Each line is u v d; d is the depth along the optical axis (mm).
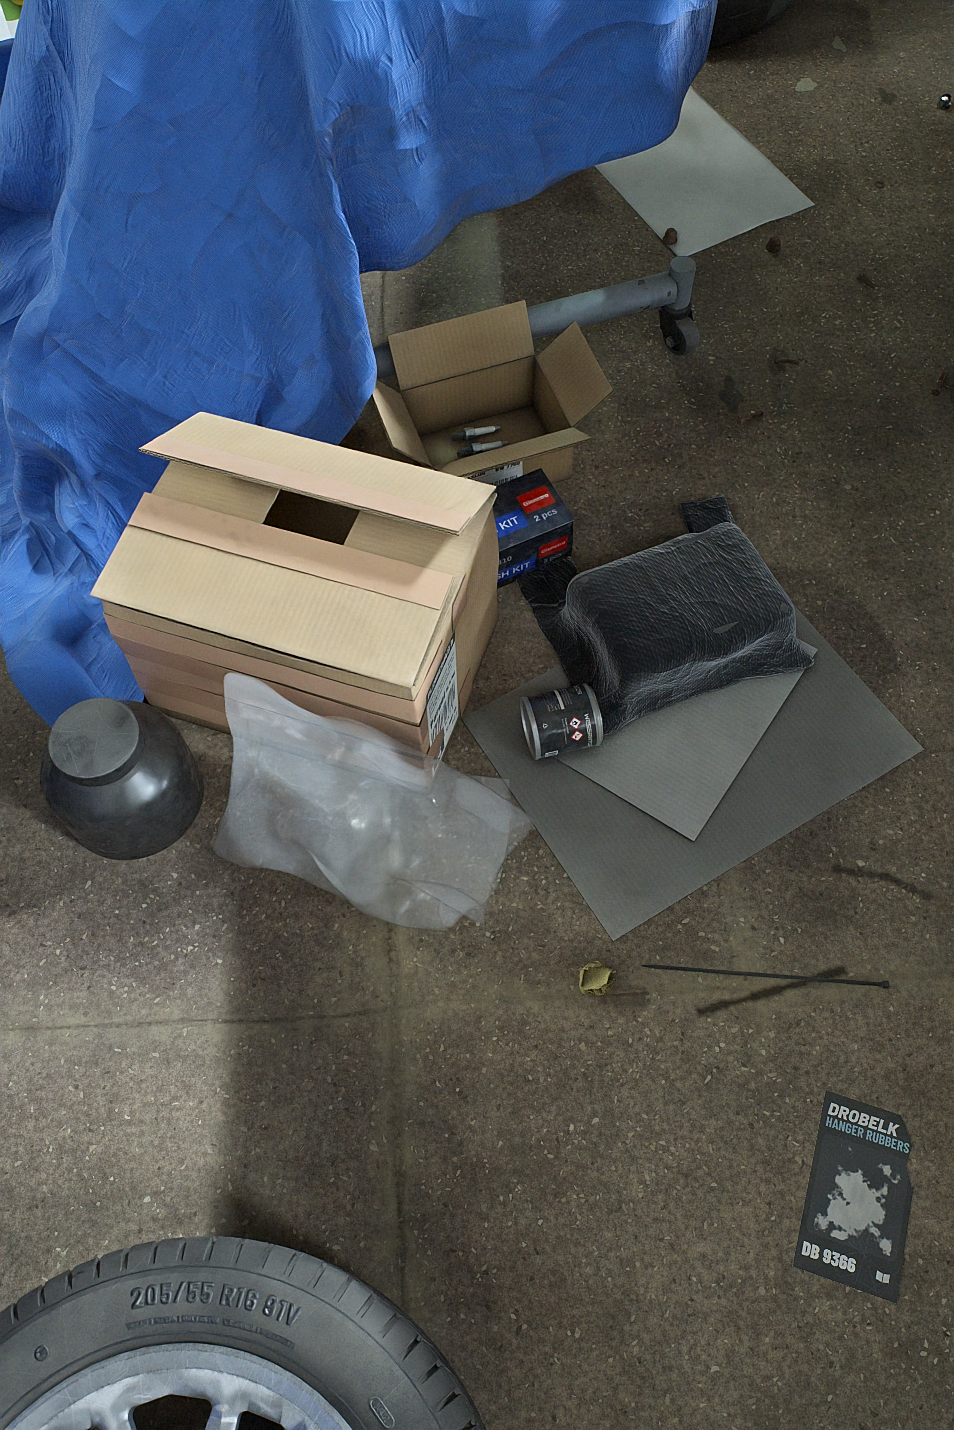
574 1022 1382
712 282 1997
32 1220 1288
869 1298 1233
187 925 1451
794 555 1711
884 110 2218
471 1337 1223
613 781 1529
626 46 1420
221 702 1492
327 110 1347
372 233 1551
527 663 1629
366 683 1301
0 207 1720
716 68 2294
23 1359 1043
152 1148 1323
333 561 1339
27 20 1487
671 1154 1308
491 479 1722
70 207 1419
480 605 1507
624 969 1412
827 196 2100
